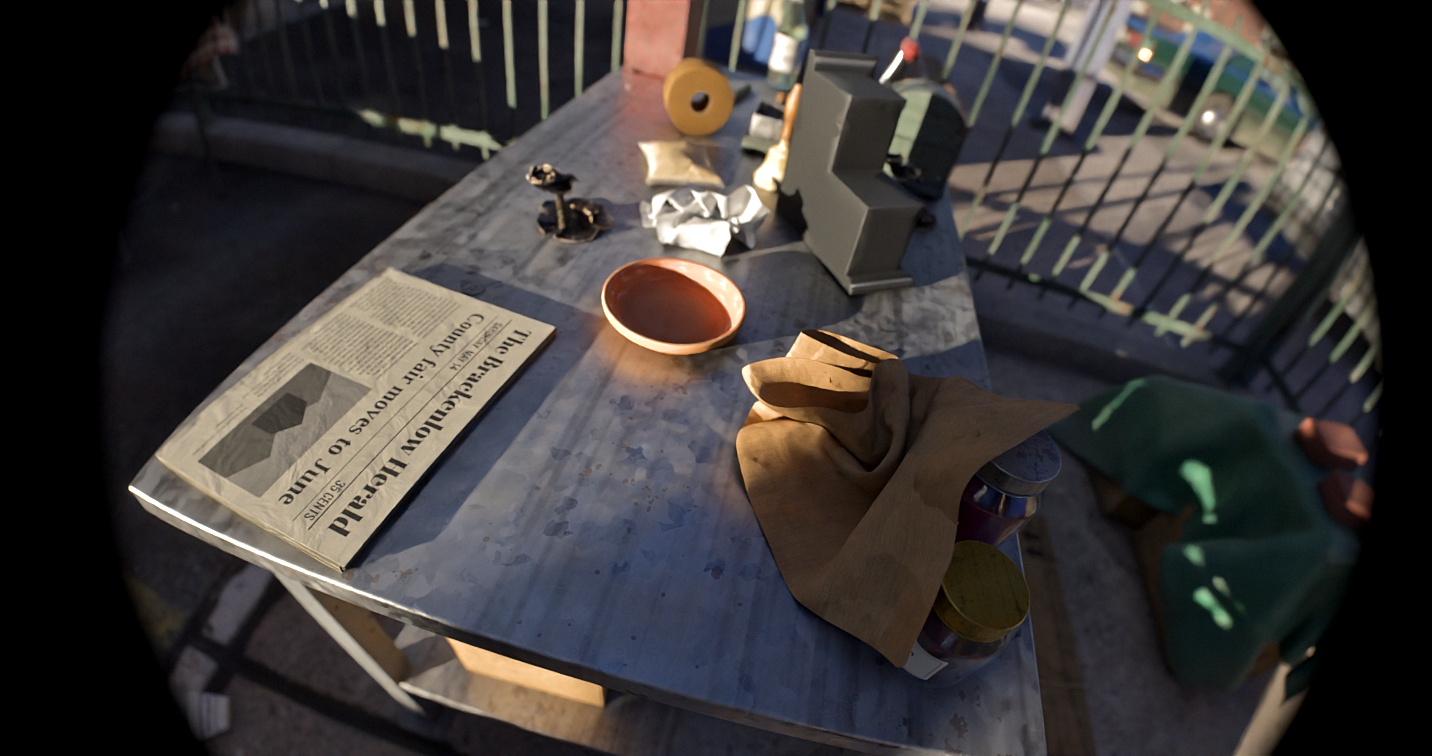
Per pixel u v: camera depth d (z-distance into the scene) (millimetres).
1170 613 1150
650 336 591
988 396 462
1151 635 1317
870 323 691
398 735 917
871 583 391
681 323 612
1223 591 1039
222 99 1996
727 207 751
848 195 687
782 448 493
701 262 721
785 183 823
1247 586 997
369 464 425
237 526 375
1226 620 1042
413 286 580
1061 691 1148
